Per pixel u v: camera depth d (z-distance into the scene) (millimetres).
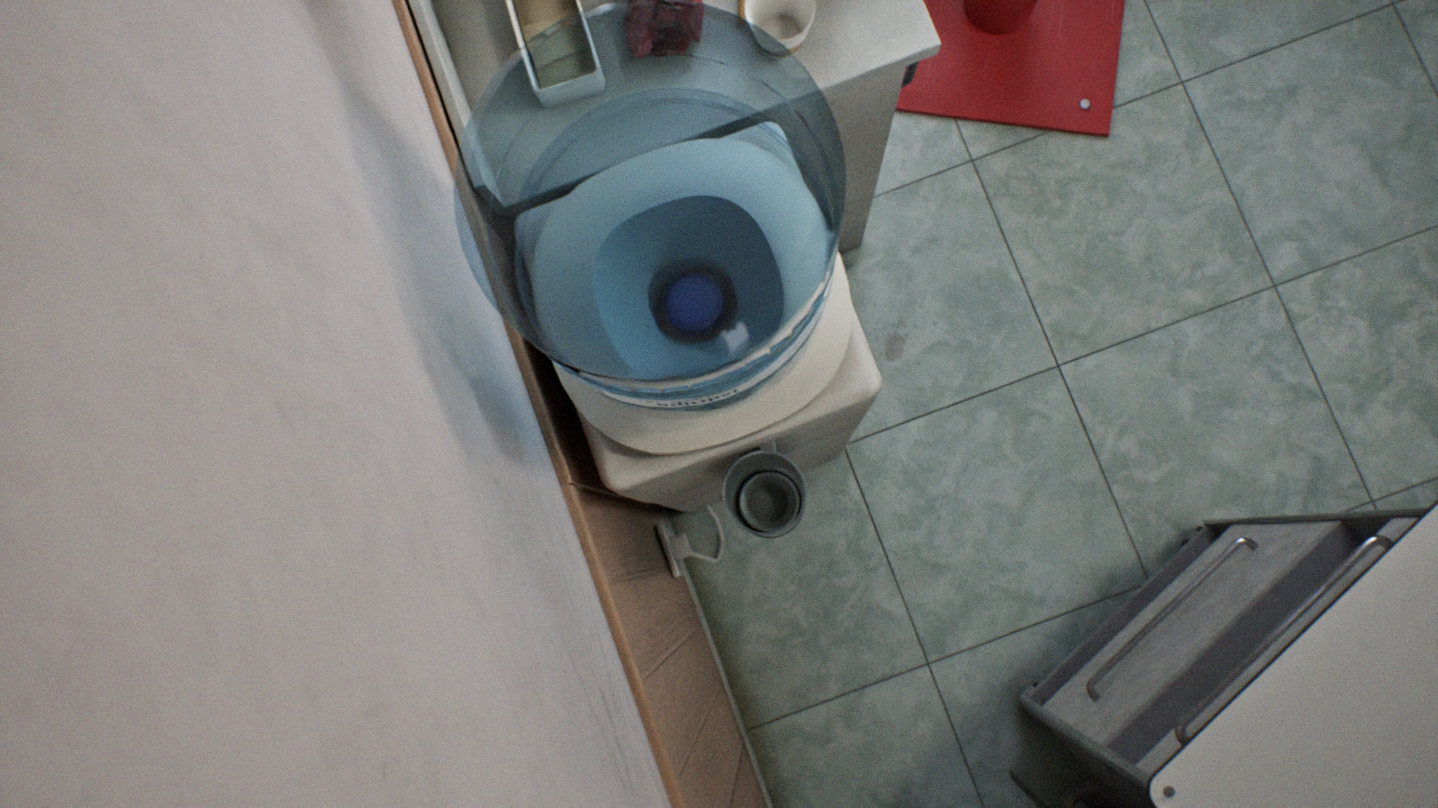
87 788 317
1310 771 1253
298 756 441
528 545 967
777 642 2162
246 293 561
